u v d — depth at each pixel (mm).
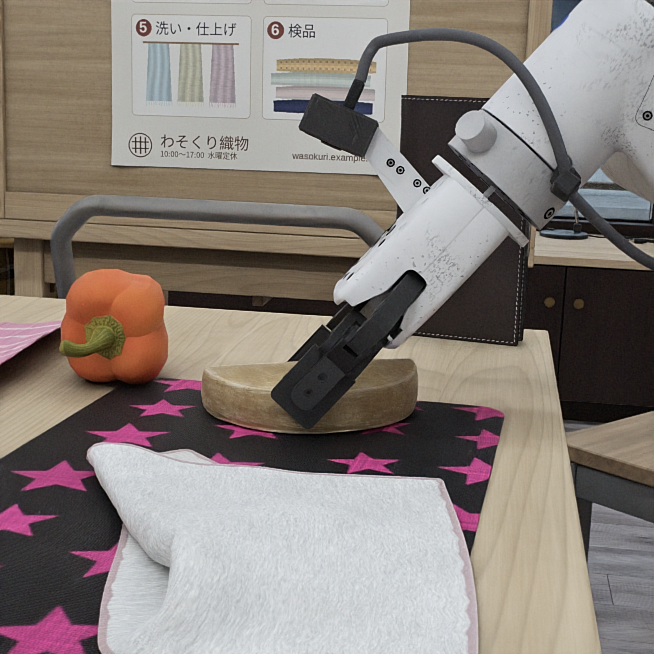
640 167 674
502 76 1586
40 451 642
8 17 1673
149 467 577
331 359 663
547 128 648
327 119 676
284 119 1638
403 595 467
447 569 494
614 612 2208
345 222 1323
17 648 418
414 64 1600
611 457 1082
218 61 1636
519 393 813
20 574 481
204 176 1674
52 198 1706
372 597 464
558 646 438
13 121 1701
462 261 658
